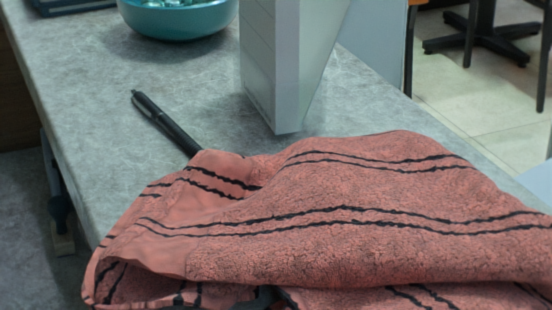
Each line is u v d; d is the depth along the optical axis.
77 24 0.848
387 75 2.181
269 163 0.547
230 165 0.537
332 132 0.643
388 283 0.440
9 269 1.007
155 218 0.506
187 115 0.670
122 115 0.671
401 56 2.199
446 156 0.504
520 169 2.778
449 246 0.437
